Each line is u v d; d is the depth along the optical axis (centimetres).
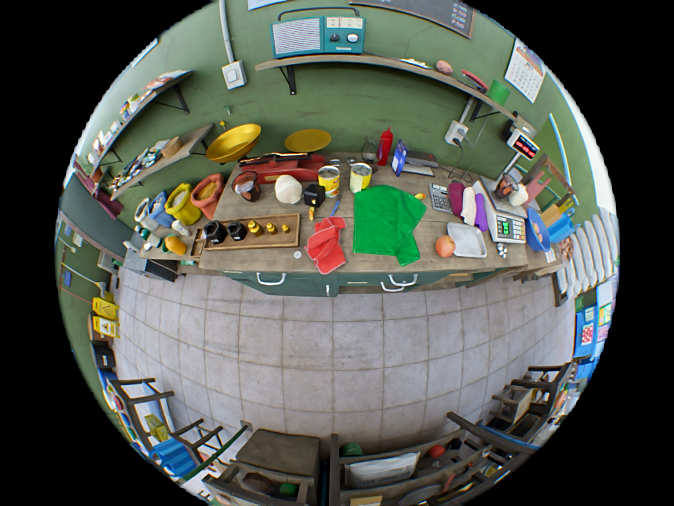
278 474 34.7
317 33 17.9
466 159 71.3
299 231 59.5
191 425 60.4
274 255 56.7
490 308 128.9
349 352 119.6
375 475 42.4
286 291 105.9
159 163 42.6
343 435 89.2
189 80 25.3
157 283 132.2
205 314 125.4
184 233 82.1
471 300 133.2
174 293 130.0
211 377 102.8
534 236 61.9
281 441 74.3
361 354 119.0
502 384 92.4
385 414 97.3
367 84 44.0
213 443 66.6
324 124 62.9
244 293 134.9
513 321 120.6
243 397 99.3
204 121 48.8
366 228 60.8
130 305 115.3
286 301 133.8
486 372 103.0
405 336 123.7
